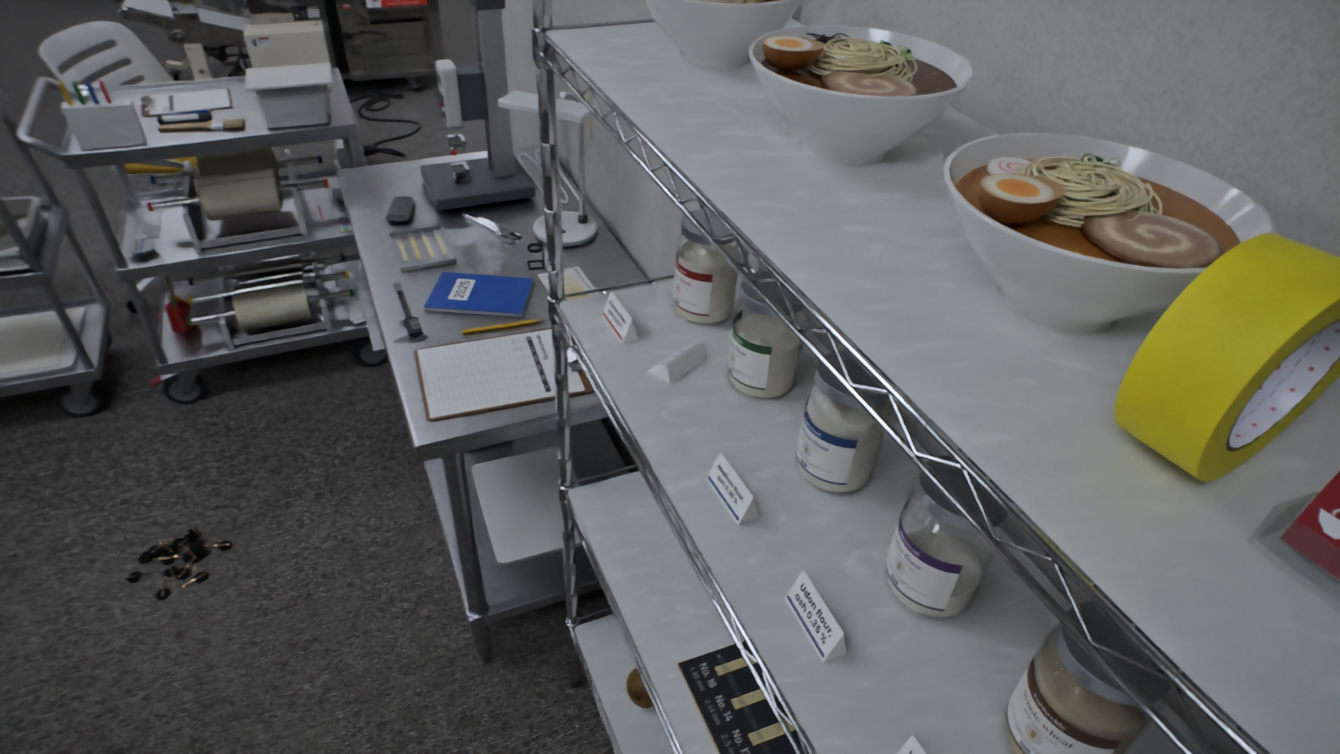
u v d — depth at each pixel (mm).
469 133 4526
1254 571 403
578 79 2117
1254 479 453
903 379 510
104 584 2168
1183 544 415
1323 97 597
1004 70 842
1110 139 748
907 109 673
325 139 2354
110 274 3308
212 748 1843
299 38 4443
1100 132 756
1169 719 780
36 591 2147
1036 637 844
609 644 1795
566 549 1670
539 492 2186
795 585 856
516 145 2920
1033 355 535
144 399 2735
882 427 520
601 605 2172
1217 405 389
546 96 1090
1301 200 618
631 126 810
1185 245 501
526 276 1907
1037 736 705
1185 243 503
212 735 1866
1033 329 558
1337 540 394
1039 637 844
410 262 1930
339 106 2497
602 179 2116
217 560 2240
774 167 744
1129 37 710
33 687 1949
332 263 3092
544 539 2063
